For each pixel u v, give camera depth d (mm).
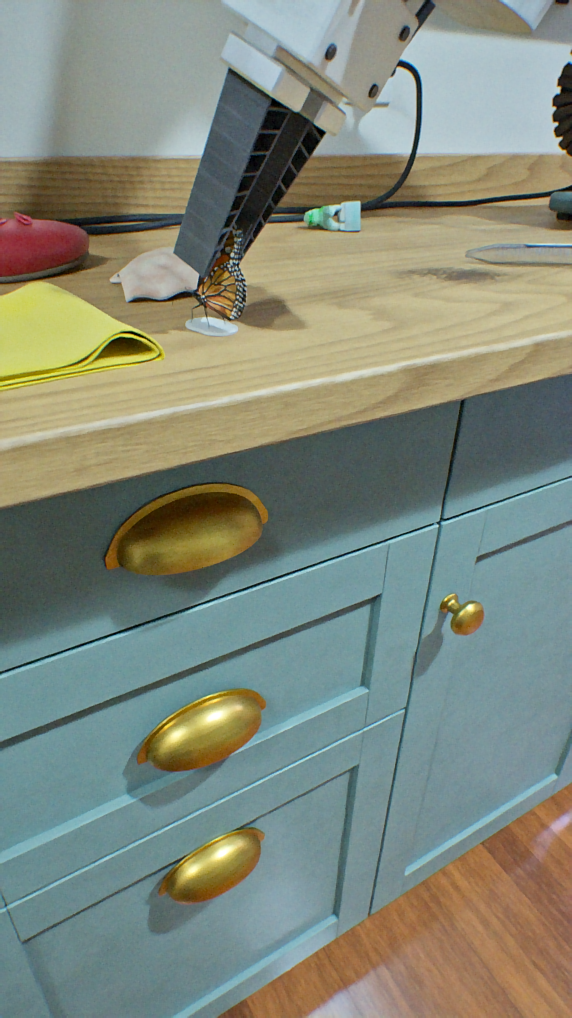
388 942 898
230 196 302
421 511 485
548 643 736
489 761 814
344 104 758
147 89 647
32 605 349
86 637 379
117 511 349
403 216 762
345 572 474
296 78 273
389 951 888
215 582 411
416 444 447
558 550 642
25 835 444
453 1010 832
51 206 639
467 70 819
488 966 876
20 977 506
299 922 750
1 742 394
